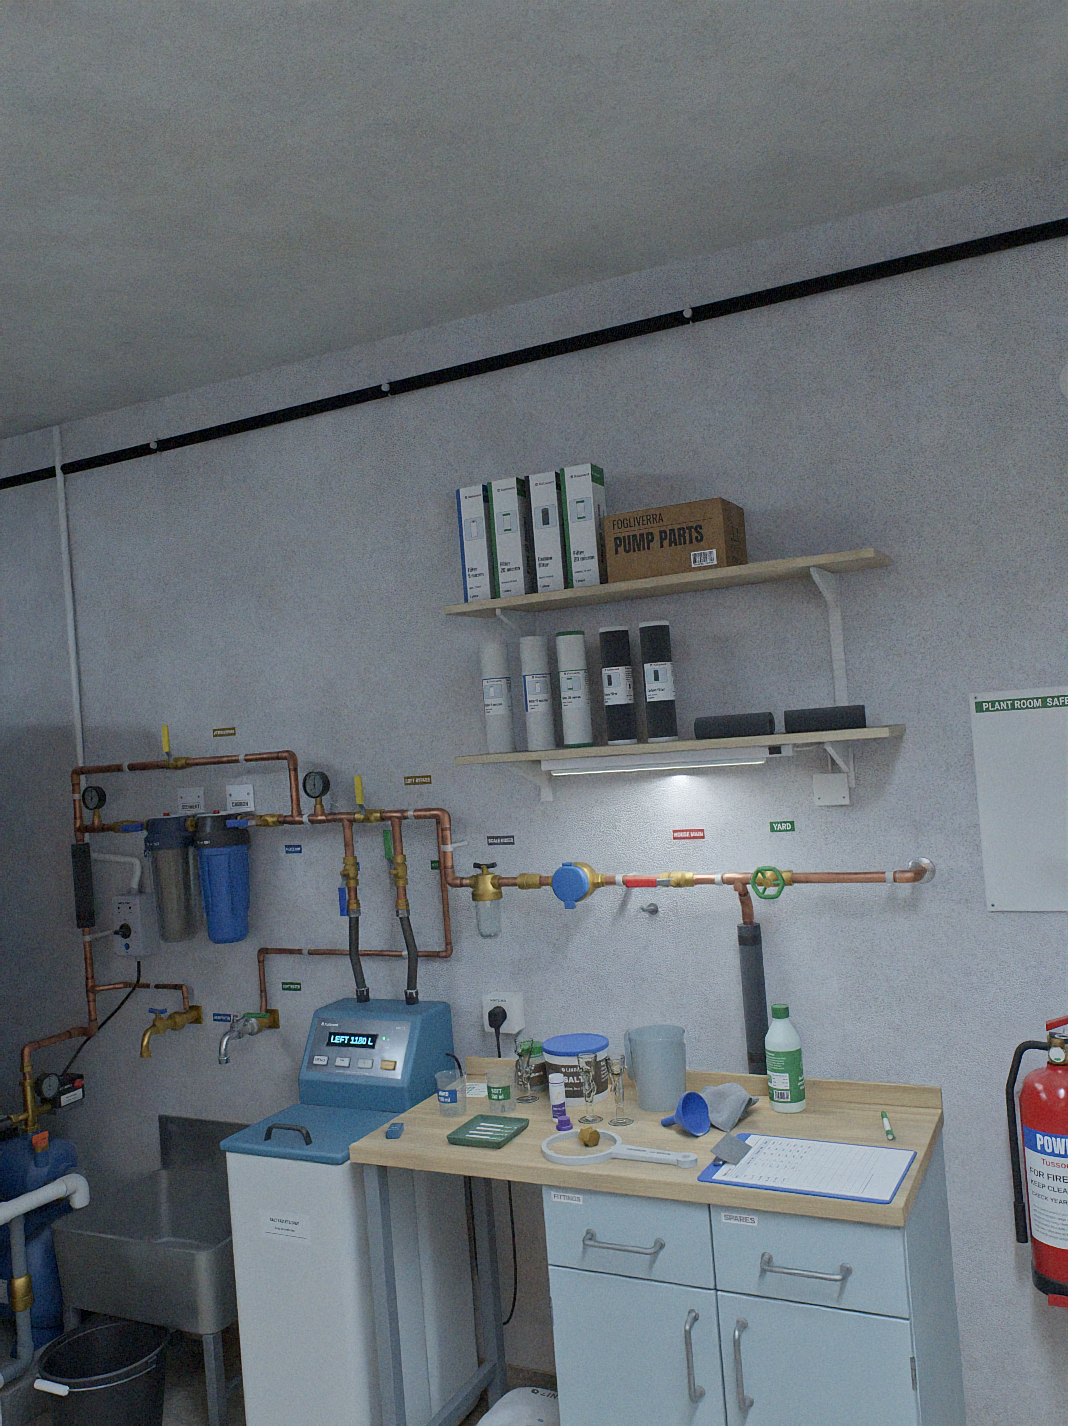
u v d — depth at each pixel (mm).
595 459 2582
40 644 3376
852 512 2335
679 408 2493
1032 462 2184
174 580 3141
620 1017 2584
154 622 3176
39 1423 2805
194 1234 3113
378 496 2841
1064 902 2170
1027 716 2192
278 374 2970
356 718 2884
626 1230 2012
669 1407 1983
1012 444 2199
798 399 2378
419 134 1881
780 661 2406
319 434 2917
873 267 2262
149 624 3185
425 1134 2283
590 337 2528
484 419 2705
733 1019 2467
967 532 2238
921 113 1940
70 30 1545
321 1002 2951
